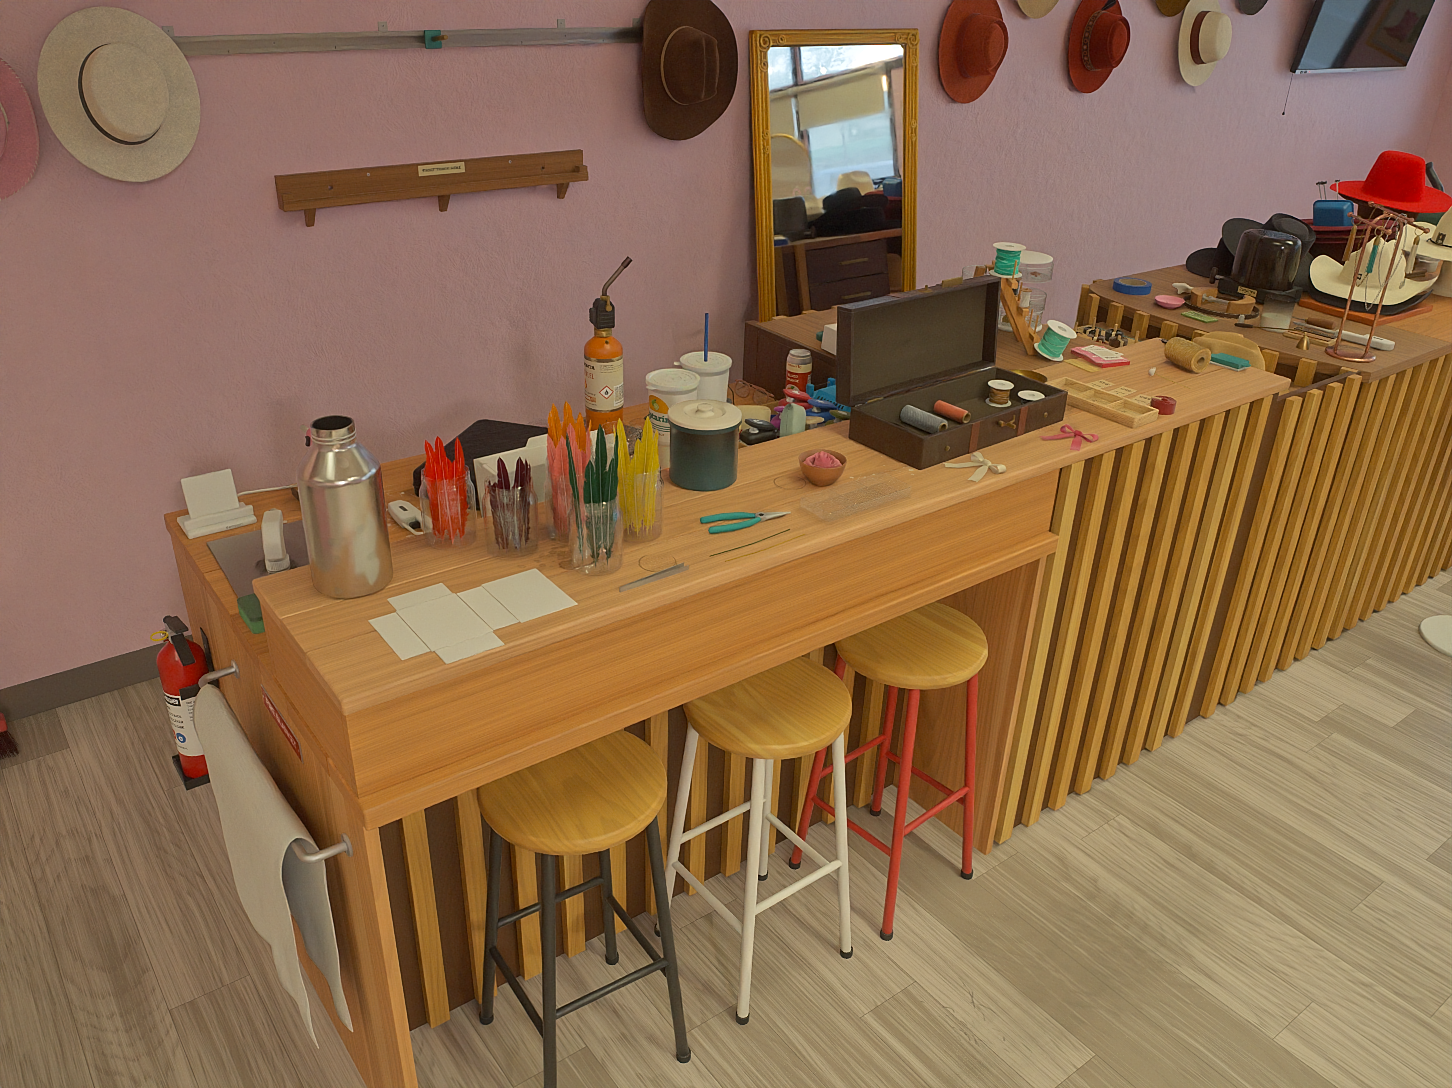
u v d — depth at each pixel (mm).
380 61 2799
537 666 1554
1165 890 2492
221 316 2808
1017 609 2300
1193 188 5135
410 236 3023
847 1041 2121
